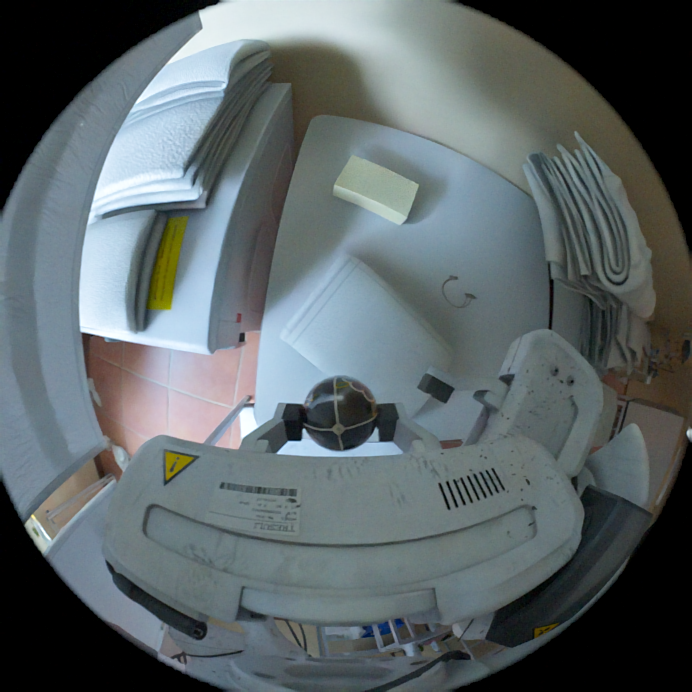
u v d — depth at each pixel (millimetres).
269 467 77
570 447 72
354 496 66
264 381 375
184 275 243
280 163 387
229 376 1077
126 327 199
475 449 80
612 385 1777
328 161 354
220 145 201
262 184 324
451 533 50
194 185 198
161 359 1018
